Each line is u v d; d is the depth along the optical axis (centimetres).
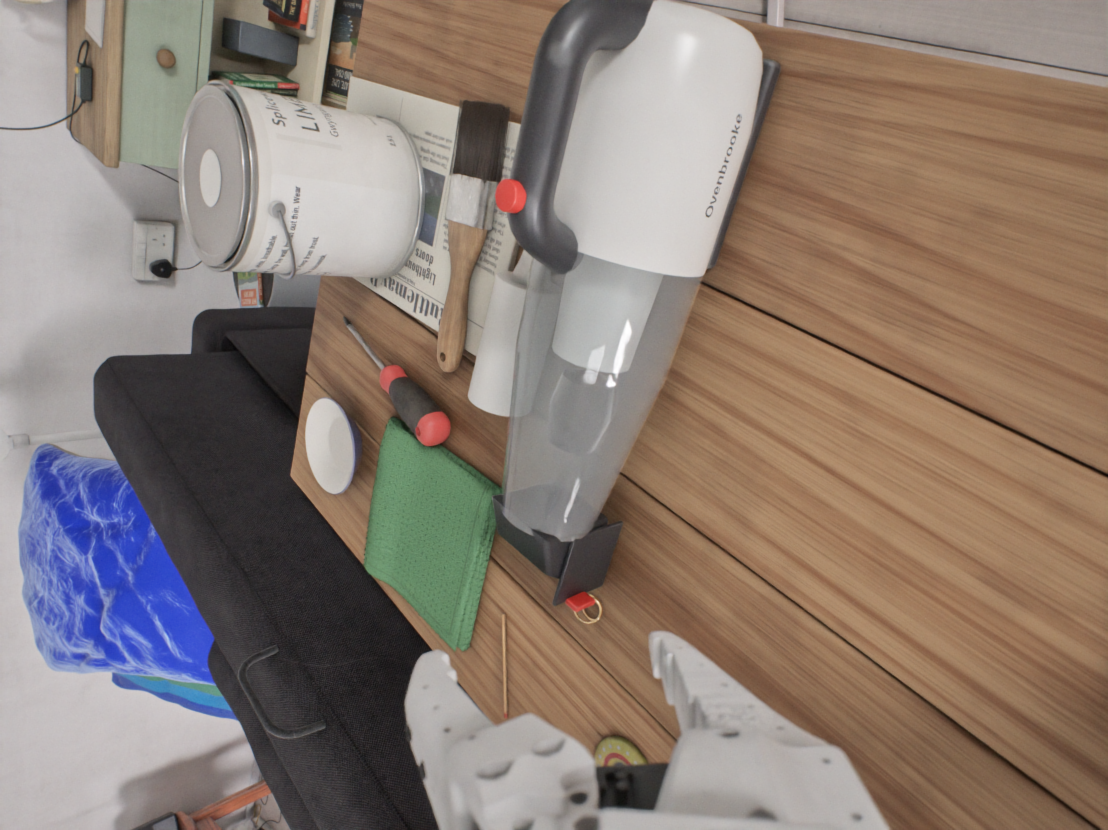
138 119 140.2
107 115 135.5
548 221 35.8
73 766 248.5
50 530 134.6
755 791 10.6
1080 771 33.1
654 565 49.9
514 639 61.8
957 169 34.3
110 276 179.8
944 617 36.7
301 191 55.6
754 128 40.4
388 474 69.0
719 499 45.6
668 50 34.2
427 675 17.2
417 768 72.1
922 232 35.7
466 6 58.2
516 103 55.2
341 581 92.5
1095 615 32.1
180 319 196.9
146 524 130.8
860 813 11.1
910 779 38.7
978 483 35.0
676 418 47.4
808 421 40.9
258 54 158.2
